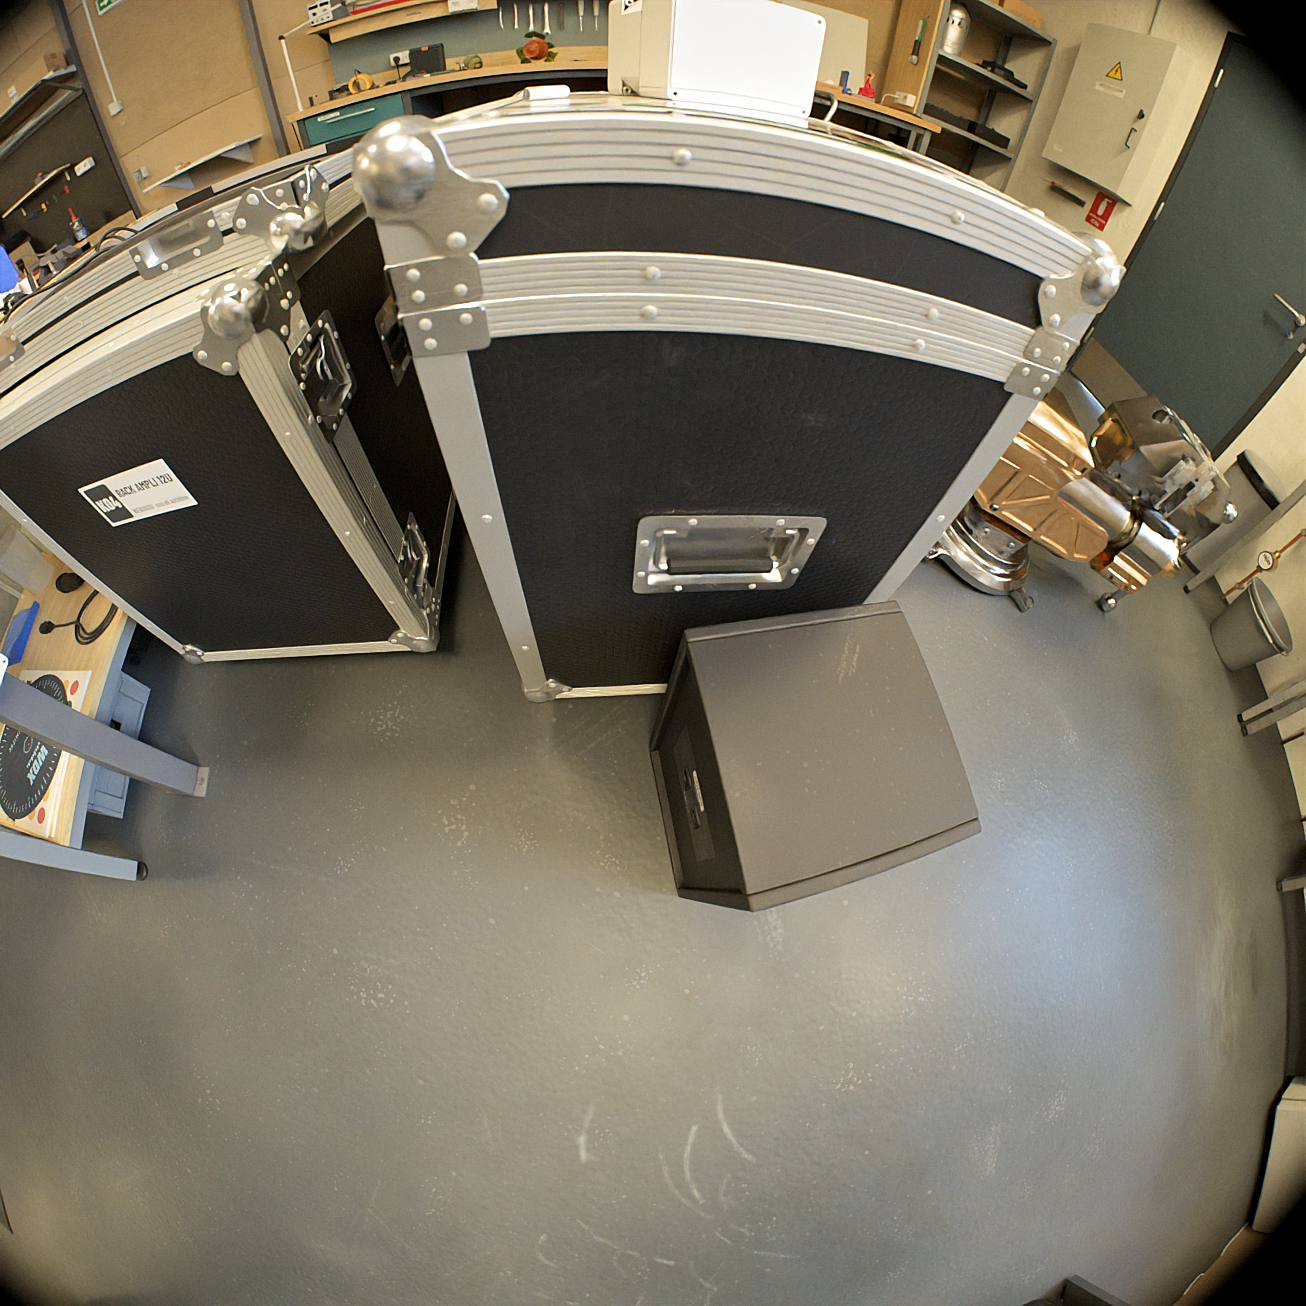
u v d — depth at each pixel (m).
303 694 0.826
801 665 0.423
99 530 0.391
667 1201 0.449
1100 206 1.031
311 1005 0.577
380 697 0.828
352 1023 0.572
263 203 0.222
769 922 0.665
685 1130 0.512
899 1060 0.541
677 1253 0.396
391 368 0.528
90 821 0.668
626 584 0.452
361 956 0.625
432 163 0.137
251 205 0.220
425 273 0.186
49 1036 0.418
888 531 0.391
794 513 0.370
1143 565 0.719
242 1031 0.536
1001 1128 0.442
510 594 0.451
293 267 0.286
